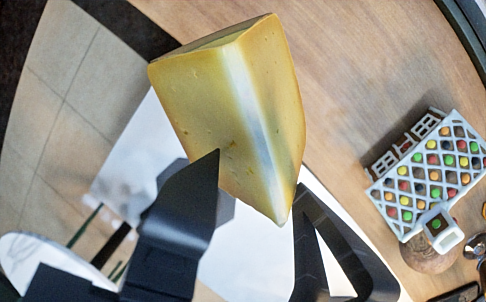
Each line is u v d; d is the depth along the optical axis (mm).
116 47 1014
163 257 71
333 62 342
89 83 1146
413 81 304
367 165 399
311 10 315
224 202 616
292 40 348
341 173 424
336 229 106
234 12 354
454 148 251
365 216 445
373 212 435
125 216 772
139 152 637
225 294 805
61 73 1165
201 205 81
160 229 70
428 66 283
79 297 59
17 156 1604
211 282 796
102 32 996
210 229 73
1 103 1411
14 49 1178
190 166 102
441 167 266
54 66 1157
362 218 449
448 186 259
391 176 325
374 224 445
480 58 217
